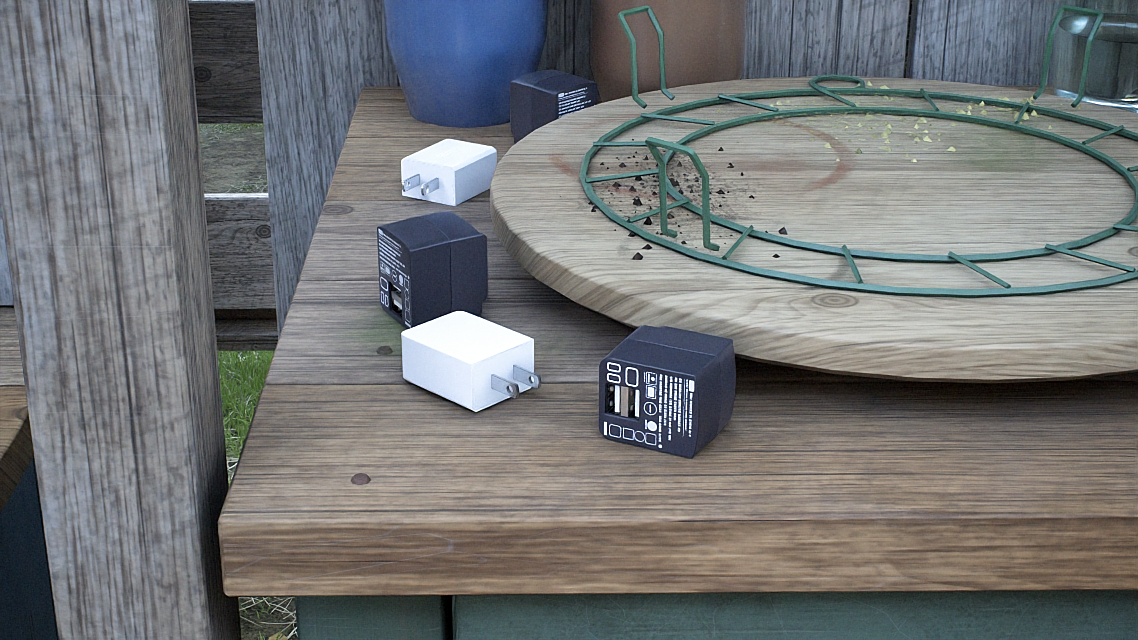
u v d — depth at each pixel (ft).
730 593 2.177
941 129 3.073
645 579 2.074
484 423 2.270
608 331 2.556
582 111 3.172
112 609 2.153
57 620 2.163
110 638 2.170
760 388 2.374
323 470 2.147
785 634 2.203
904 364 2.215
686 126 3.084
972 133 3.050
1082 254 2.439
